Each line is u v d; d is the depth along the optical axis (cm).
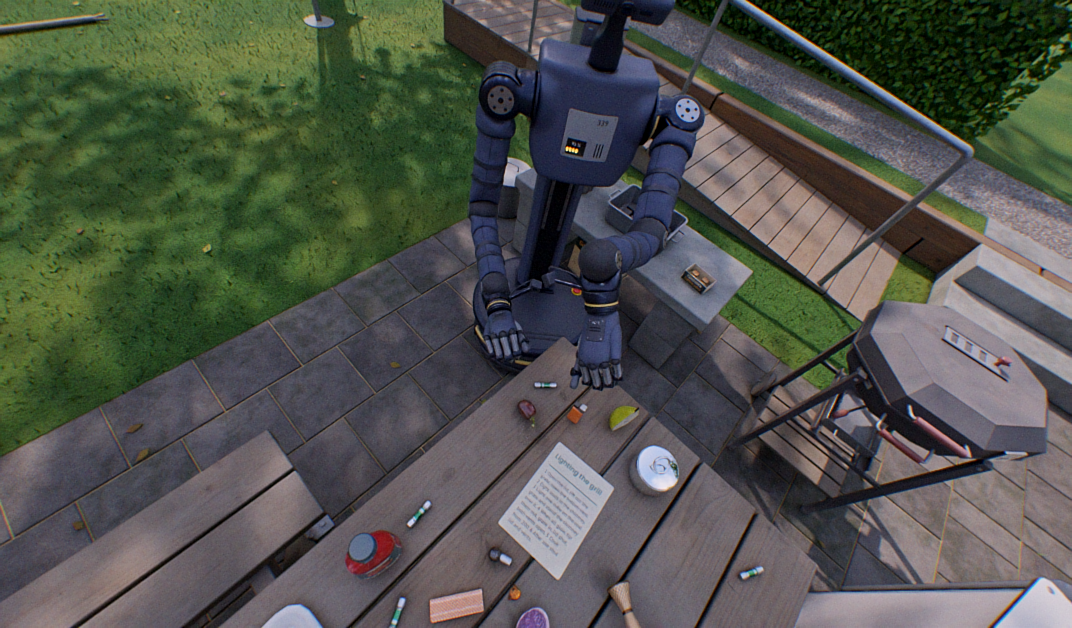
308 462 144.9
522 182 186.7
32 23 263.6
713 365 201.1
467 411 166.0
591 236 173.6
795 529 160.8
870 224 292.2
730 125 322.8
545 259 159.8
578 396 95.9
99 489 130.2
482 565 72.7
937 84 338.1
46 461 132.0
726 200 268.0
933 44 332.9
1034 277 242.9
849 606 105.1
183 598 85.6
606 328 67.0
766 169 301.5
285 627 63.0
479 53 339.3
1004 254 252.8
